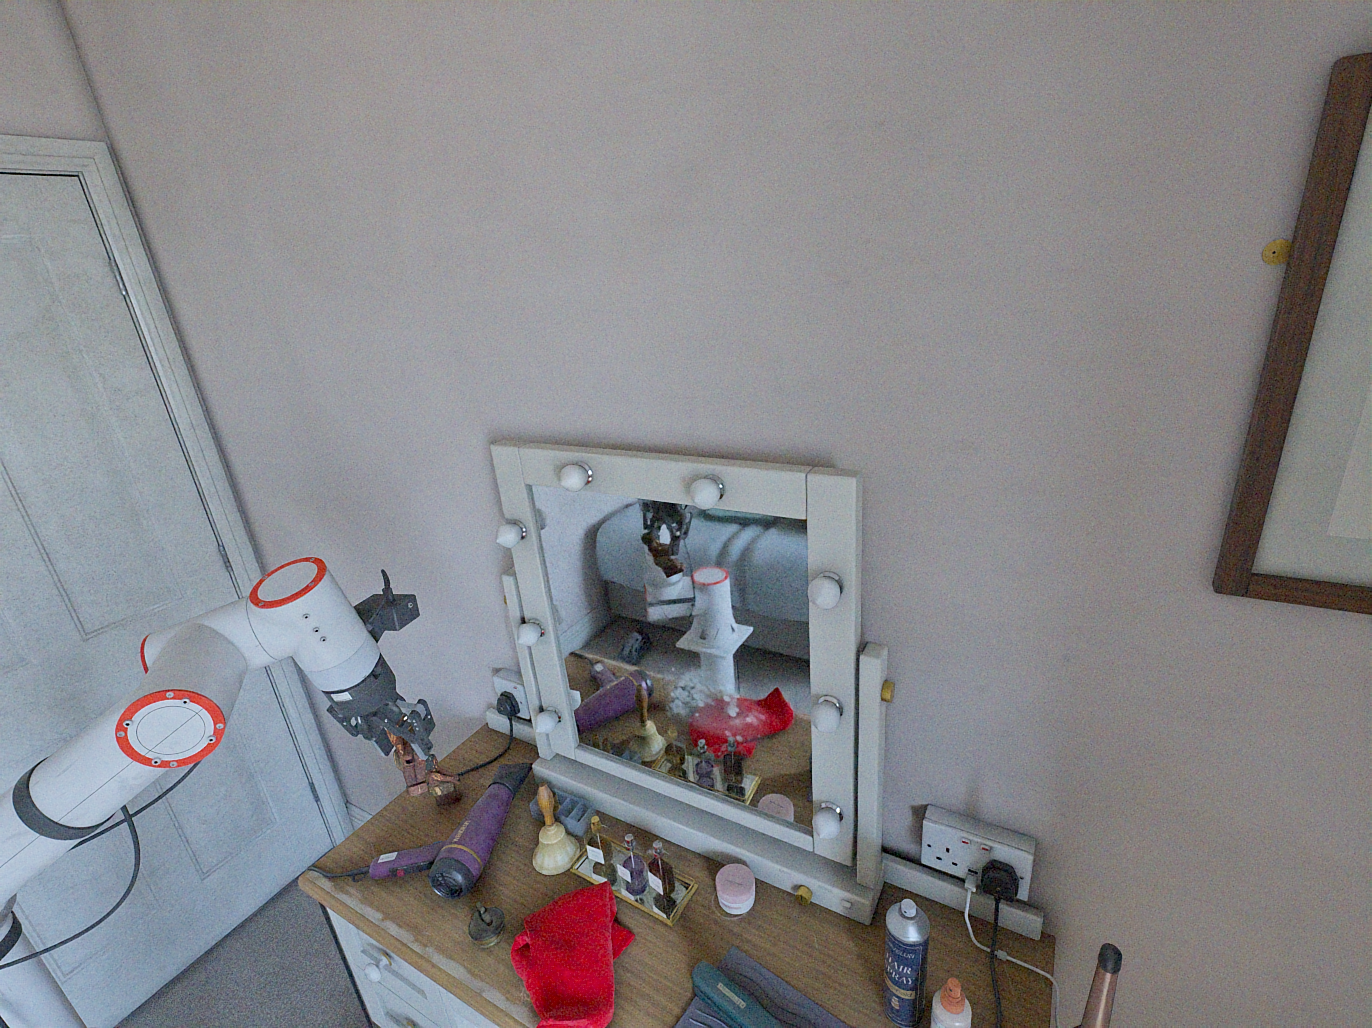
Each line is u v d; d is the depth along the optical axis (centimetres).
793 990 90.9
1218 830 79.8
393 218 112.2
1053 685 83.7
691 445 98.3
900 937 80.1
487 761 138.1
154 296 156.7
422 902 109.0
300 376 143.2
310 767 205.3
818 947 96.4
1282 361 60.0
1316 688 69.5
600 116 86.8
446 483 131.0
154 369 159.7
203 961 183.8
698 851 112.8
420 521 140.1
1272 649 70.2
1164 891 86.1
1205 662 73.9
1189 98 58.3
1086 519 74.8
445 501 133.3
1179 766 79.4
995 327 72.4
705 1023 88.0
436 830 122.9
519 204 98.2
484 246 104.5
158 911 174.6
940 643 89.5
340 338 131.4
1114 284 65.8
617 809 120.4
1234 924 83.0
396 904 109.1
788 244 80.5
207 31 118.7
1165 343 65.4
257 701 190.0
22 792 57.4
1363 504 61.4
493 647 143.3
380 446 137.7
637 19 79.9
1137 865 86.7
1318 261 56.5
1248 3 54.5
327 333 132.9
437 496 134.0
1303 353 59.1
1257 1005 85.3
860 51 69.5
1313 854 75.5
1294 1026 83.9
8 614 142.5
